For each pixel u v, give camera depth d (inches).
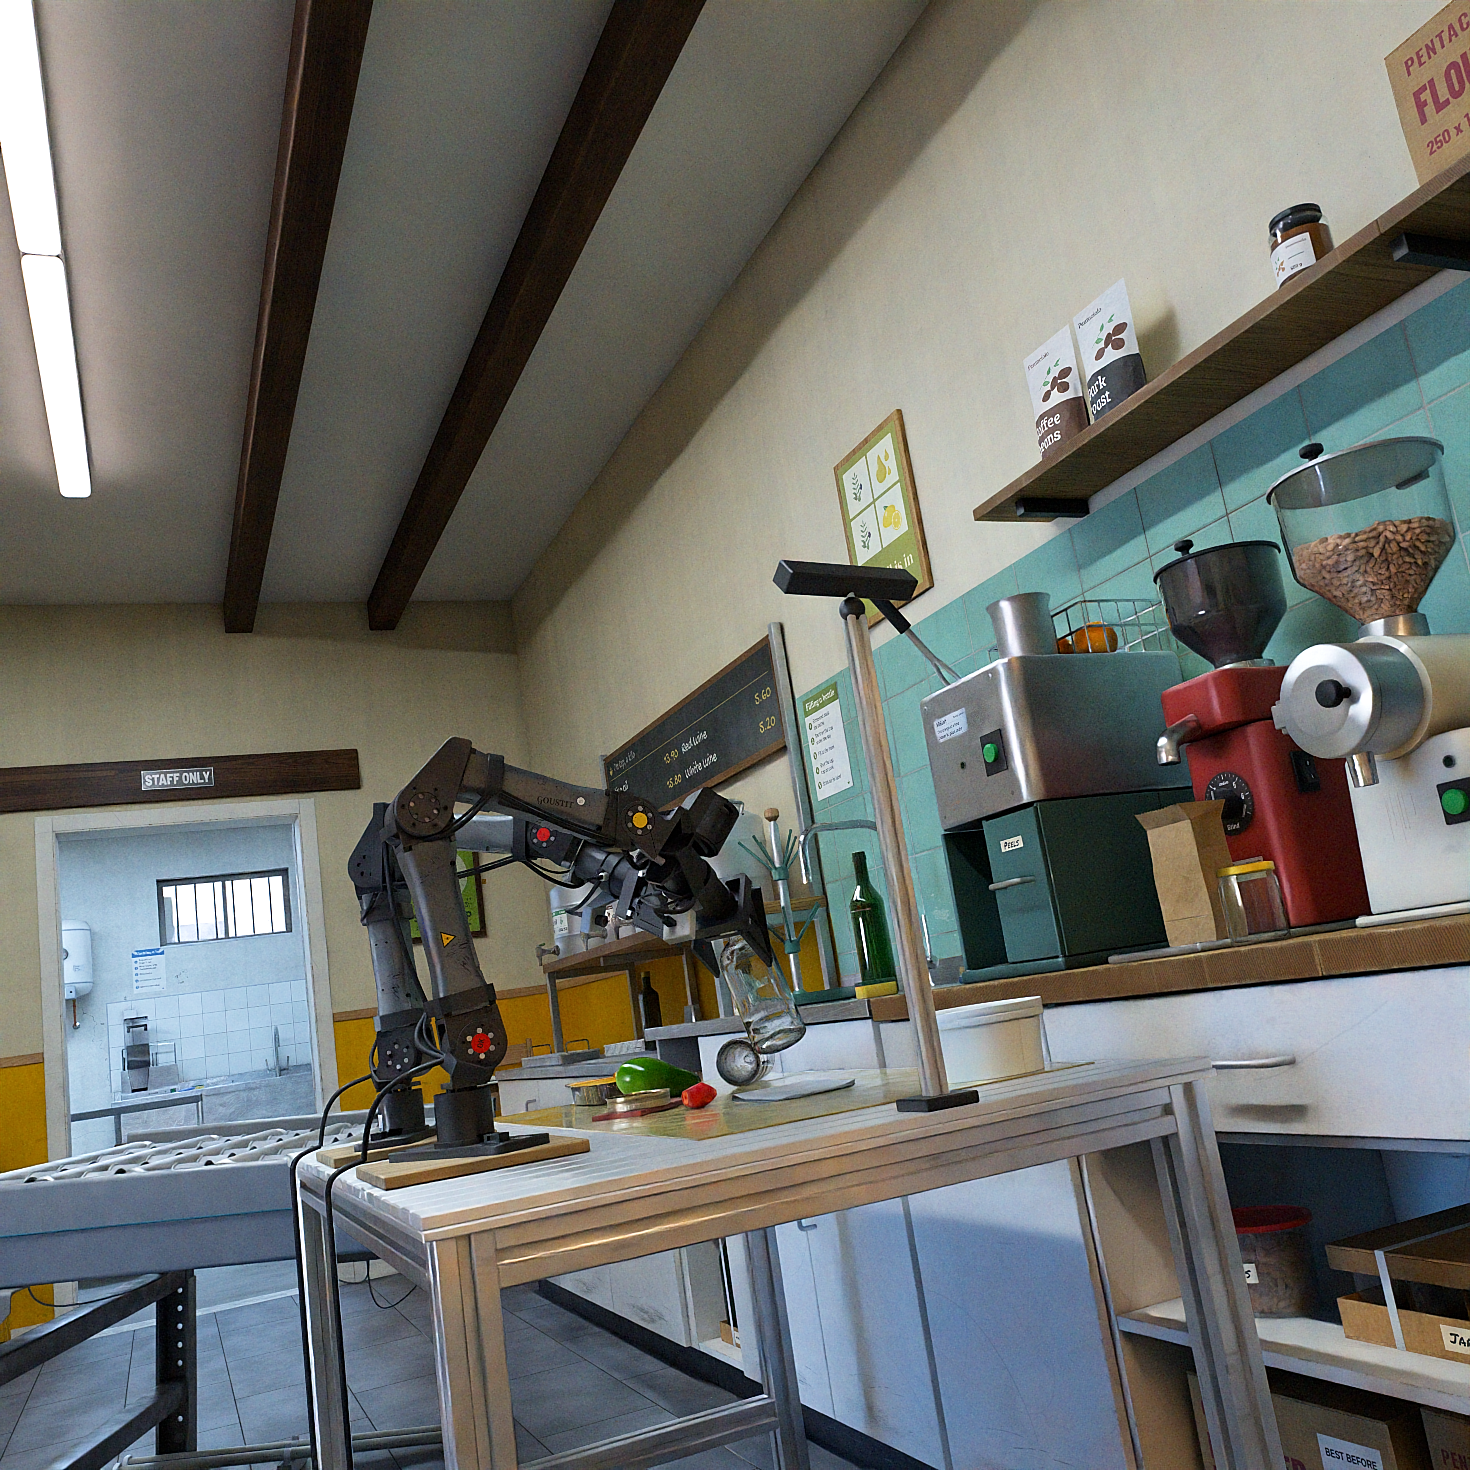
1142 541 96.89
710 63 122.01
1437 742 61.81
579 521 218.80
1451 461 73.95
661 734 186.19
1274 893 73.68
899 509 126.46
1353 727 61.07
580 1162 50.10
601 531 208.84
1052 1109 50.62
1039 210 105.98
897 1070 73.82
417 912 57.54
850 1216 95.15
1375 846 65.05
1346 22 78.92
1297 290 74.11
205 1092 338.03
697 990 182.18
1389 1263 58.17
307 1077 348.37
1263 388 86.15
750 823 148.07
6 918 214.02
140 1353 187.73
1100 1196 71.59
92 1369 181.55
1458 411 73.40
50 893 217.14
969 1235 81.08
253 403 161.73
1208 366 81.93
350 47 105.69
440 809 57.23
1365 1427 59.27
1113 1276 70.70
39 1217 90.58
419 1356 159.40
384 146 126.47
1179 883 73.59
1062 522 105.46
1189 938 73.09
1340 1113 54.99
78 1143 346.17
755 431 155.89
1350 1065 54.40
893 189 125.57
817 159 138.40
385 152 127.33
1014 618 89.36
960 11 114.26
